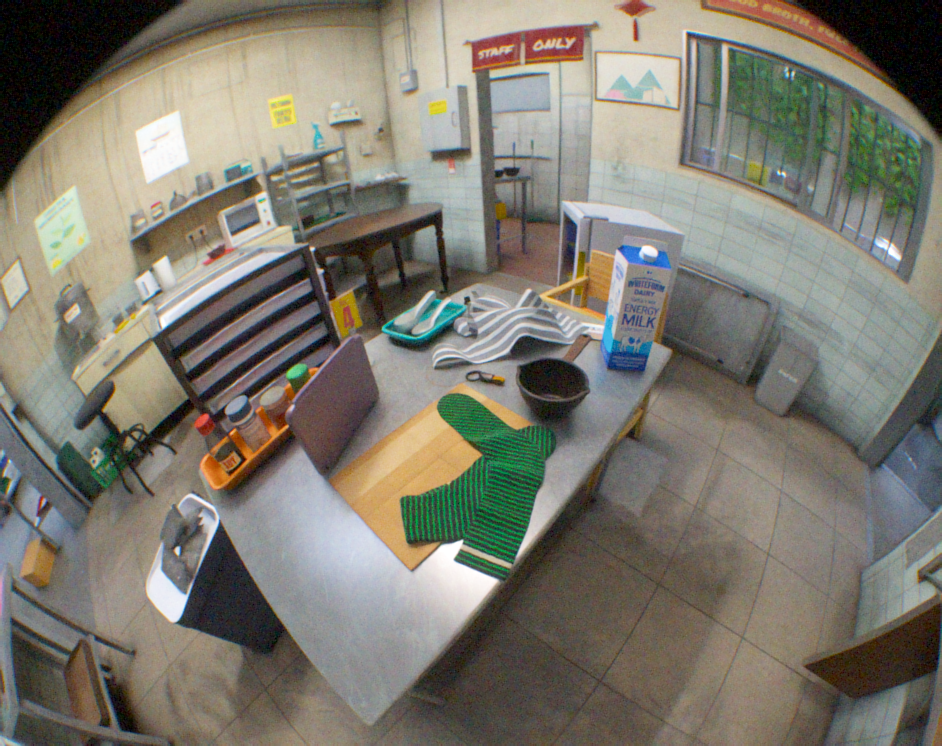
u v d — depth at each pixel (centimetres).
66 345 94.0
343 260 257.0
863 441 133.5
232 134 110.2
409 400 61.2
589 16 59.2
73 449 119.0
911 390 84.5
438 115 162.3
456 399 59.4
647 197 147.5
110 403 124.8
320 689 90.2
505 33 88.4
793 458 138.2
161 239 123.4
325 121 154.6
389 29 101.6
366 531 45.3
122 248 100.5
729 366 175.1
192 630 98.0
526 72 230.5
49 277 55.8
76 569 106.6
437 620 37.8
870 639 44.4
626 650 95.8
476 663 96.7
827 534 110.0
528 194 390.3
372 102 166.0
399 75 141.7
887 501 114.3
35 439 86.3
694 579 107.7
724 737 72.0
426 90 153.2
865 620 76.3
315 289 109.8
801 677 76.9
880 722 36.3
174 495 140.8
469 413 57.1
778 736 66.2
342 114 154.5
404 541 43.7
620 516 125.6
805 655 81.6
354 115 161.8
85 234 66.4
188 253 148.1
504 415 56.9
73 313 80.4
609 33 66.4
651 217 119.4
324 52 97.8
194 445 163.7
